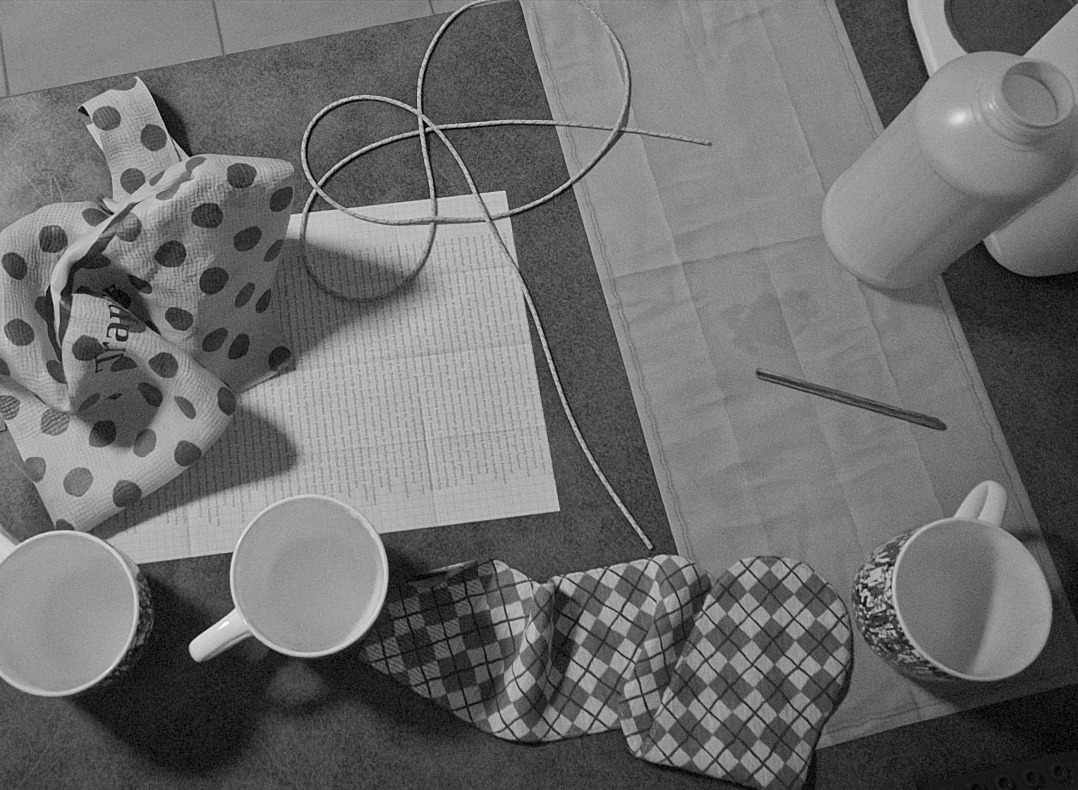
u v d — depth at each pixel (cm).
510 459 84.7
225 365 85.7
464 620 80.9
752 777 77.2
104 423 84.6
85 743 78.6
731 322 88.0
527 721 78.1
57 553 79.2
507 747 78.7
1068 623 81.5
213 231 79.1
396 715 79.3
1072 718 79.6
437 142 92.5
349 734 78.9
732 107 93.5
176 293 80.4
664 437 85.3
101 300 79.1
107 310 78.6
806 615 81.2
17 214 90.3
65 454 83.5
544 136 92.7
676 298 88.5
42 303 83.8
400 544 82.8
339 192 91.1
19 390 85.5
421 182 91.4
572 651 80.4
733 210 90.8
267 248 82.3
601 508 83.7
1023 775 76.3
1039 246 84.3
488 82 94.1
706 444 85.1
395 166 91.8
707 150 92.3
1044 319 88.4
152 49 194.6
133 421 83.8
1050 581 82.3
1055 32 78.5
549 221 90.5
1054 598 82.0
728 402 86.1
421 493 83.9
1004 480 84.5
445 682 79.7
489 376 86.6
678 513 83.6
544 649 78.6
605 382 86.6
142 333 78.7
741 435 85.3
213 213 78.3
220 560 82.4
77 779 77.9
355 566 81.8
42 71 193.2
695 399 86.2
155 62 193.9
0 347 80.3
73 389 79.1
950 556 81.0
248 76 94.1
